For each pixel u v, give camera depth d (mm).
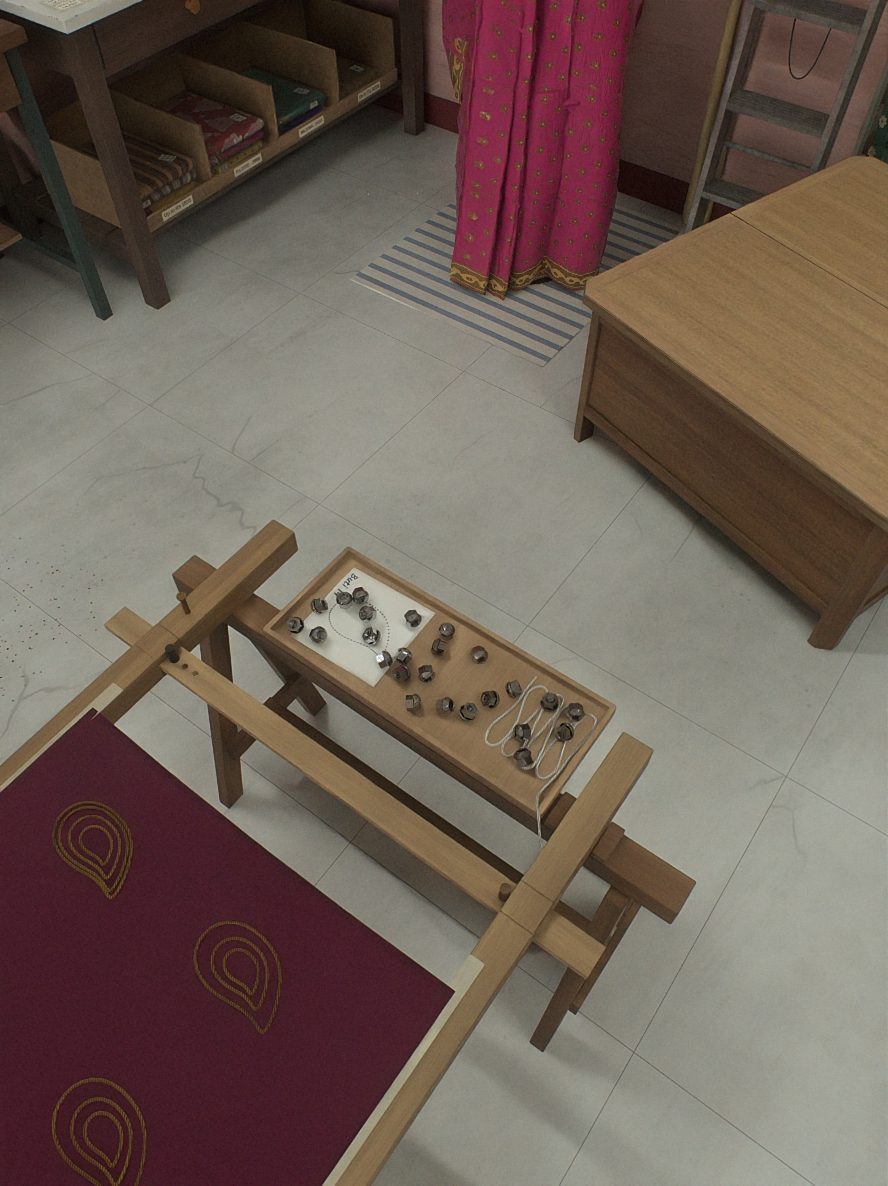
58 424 2349
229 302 2652
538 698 1206
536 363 2470
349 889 1622
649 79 2675
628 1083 1433
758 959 1544
